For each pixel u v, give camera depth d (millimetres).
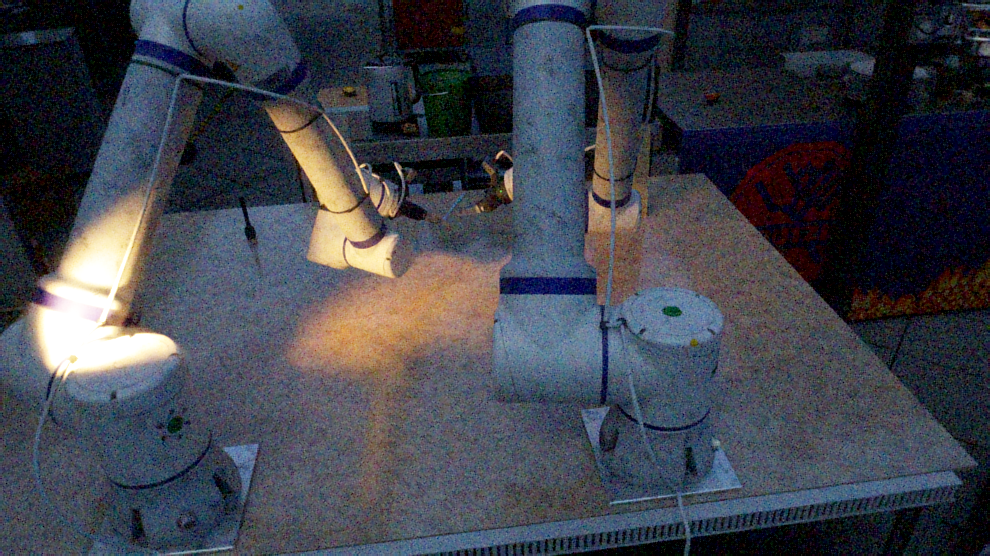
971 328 2745
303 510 1108
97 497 1140
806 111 2385
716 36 4217
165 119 1088
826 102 2468
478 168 2748
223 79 6356
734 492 1117
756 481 1135
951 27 4253
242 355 1468
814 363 1394
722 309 1570
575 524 1076
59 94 3964
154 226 1123
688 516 1082
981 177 2492
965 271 2710
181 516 1032
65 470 1193
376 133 2298
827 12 4227
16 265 2841
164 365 968
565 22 1059
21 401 1048
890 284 2692
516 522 1078
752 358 1414
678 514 1086
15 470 1195
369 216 1403
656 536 1088
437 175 2419
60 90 3956
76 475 1183
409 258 1521
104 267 1063
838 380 1347
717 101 2505
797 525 1678
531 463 1184
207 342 1512
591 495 1120
